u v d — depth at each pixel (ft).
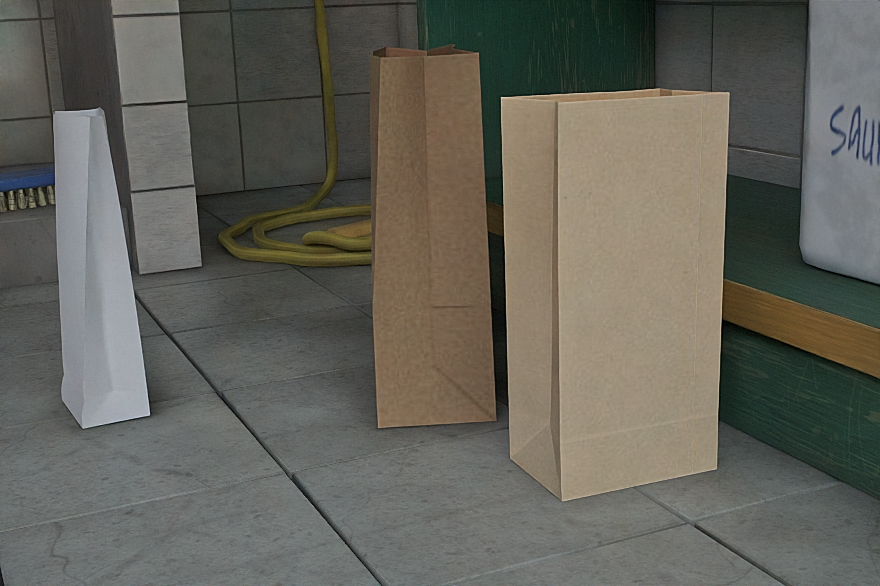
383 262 2.885
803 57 3.793
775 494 2.534
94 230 3.020
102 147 2.947
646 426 2.576
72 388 3.157
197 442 2.947
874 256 2.608
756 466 2.681
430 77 2.868
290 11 6.488
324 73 6.139
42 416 3.173
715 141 2.481
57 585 2.252
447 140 2.875
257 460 2.820
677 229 2.497
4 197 4.694
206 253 5.070
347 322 3.954
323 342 3.740
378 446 2.881
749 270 2.829
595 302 2.464
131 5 4.464
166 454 2.878
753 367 2.800
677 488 2.582
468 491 2.605
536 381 2.645
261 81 6.503
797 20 3.791
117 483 2.717
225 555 2.348
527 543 2.355
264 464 2.795
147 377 3.463
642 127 2.414
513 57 4.254
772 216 3.443
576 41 4.348
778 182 3.980
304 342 3.748
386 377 2.954
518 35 4.244
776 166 3.978
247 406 3.191
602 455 2.549
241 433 2.997
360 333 3.823
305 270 4.700
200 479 2.722
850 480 2.550
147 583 2.247
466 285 2.931
